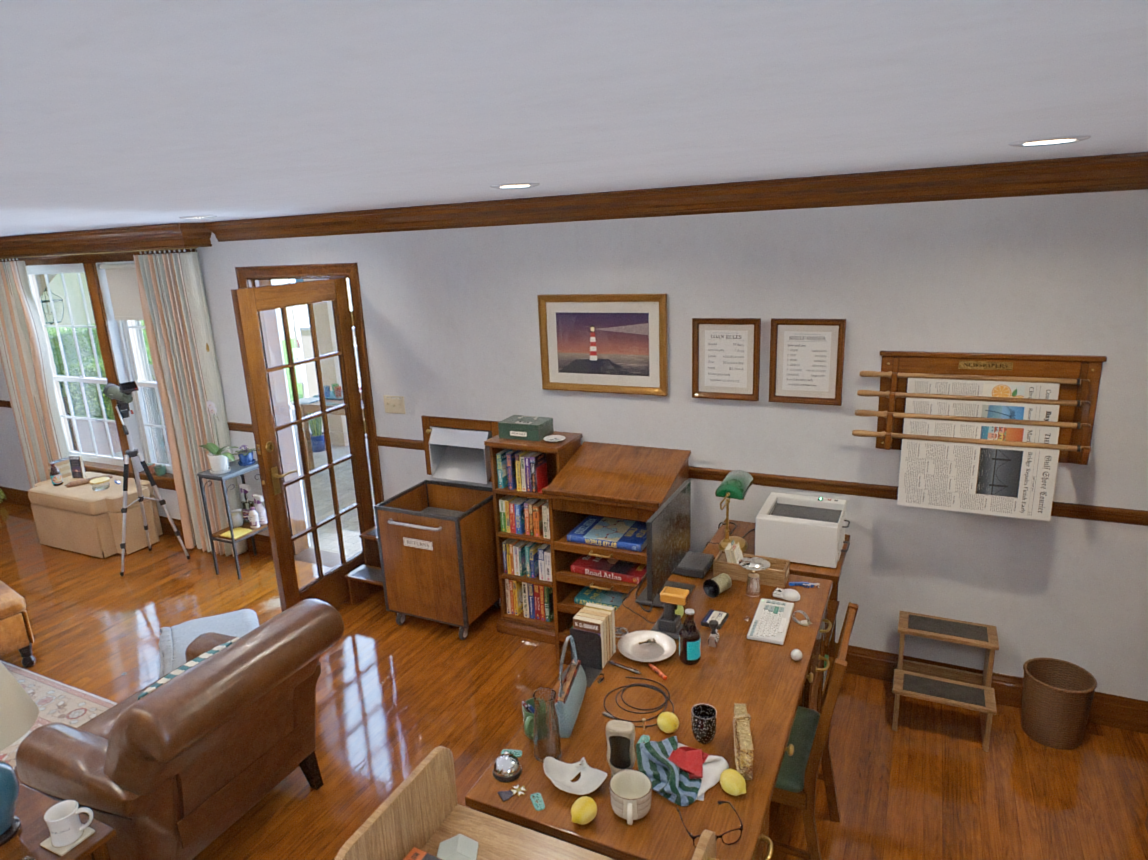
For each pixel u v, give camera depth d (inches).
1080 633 130.07
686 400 151.23
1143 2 27.83
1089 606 128.37
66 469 242.77
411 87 36.65
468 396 174.99
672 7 25.51
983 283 123.05
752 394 143.62
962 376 125.83
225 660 98.52
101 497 222.06
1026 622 133.50
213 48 27.74
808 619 110.77
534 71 34.45
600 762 84.61
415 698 148.56
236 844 114.36
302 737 120.87
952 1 26.47
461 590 163.68
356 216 172.40
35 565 222.12
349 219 173.97
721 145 70.51
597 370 157.35
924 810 114.59
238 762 107.59
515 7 24.63
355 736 138.01
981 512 122.80
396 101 40.12
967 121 61.37
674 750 85.02
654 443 156.84
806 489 144.68
